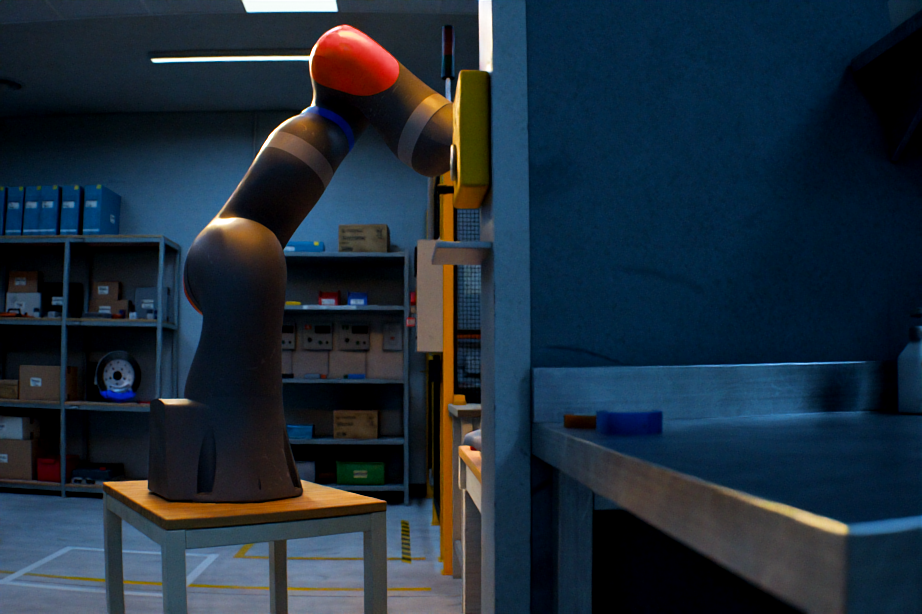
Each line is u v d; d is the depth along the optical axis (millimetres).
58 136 6471
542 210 952
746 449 543
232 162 6568
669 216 963
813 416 891
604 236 955
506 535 912
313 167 1400
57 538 4291
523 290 939
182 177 6525
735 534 347
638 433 702
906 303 980
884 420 765
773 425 771
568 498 858
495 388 926
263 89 6126
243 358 1280
